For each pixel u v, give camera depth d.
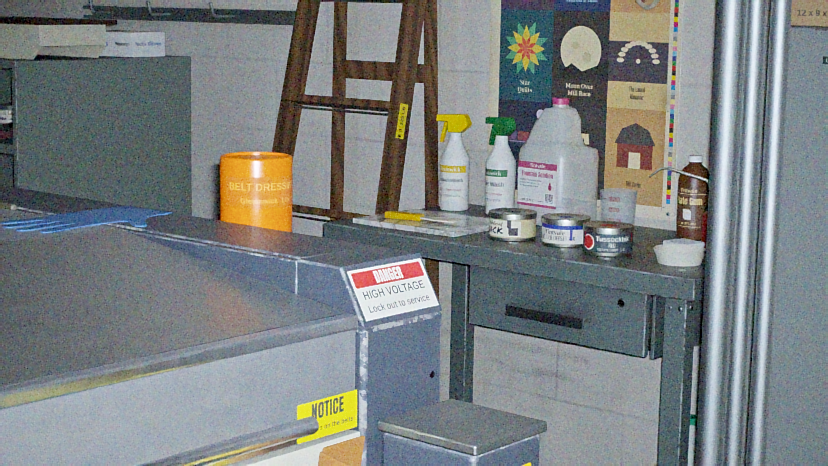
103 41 3.985
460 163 3.744
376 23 4.061
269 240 1.731
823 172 2.765
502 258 3.201
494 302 3.280
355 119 4.150
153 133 4.106
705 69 3.422
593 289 3.105
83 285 1.557
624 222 3.209
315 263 1.595
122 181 4.044
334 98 3.876
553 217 3.274
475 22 3.840
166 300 1.538
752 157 2.197
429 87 3.896
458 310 3.859
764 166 2.182
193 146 4.605
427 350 1.642
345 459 1.501
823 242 2.781
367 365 1.569
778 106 2.159
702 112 3.439
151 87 4.082
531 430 1.576
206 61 4.524
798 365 2.842
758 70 2.177
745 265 2.222
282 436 1.436
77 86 3.895
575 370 3.754
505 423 1.585
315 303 1.586
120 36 4.086
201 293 1.576
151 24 4.672
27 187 3.814
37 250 1.668
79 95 3.903
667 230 3.511
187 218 1.889
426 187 3.944
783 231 2.832
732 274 2.243
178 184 4.195
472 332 3.876
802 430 2.851
